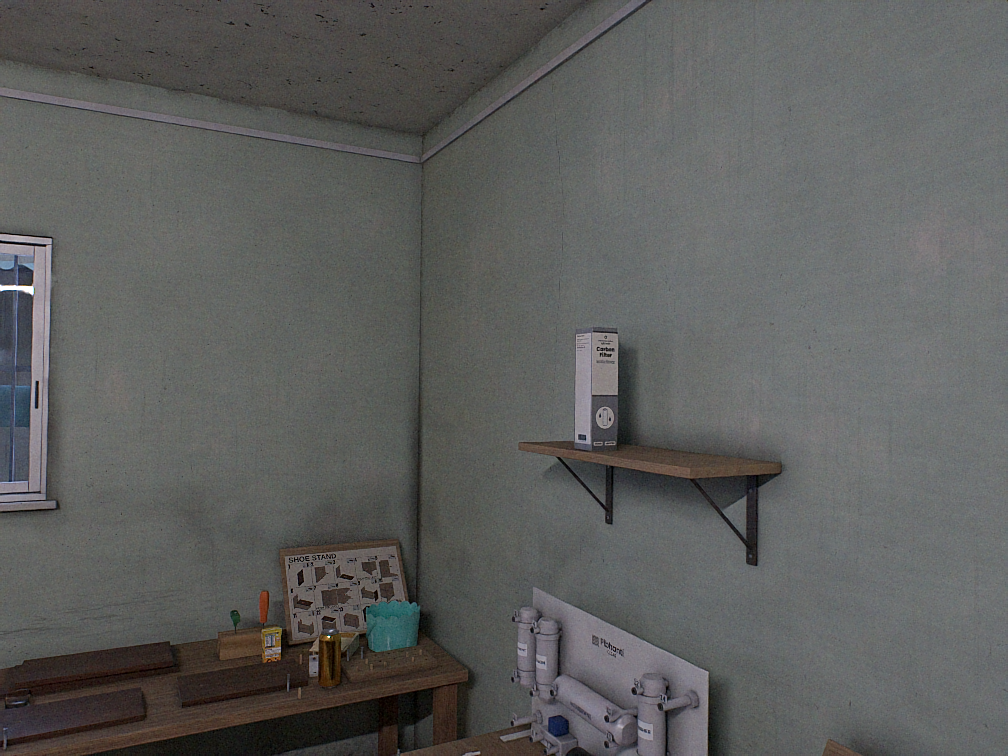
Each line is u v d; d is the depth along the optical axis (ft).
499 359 7.706
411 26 6.841
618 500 5.839
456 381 8.670
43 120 7.788
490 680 7.743
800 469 4.296
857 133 4.005
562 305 6.631
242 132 8.686
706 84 5.049
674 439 5.269
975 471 3.422
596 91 6.215
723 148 4.895
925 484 3.631
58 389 7.823
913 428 3.691
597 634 5.267
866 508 3.914
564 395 6.573
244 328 8.712
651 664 4.736
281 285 8.919
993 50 3.388
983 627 3.379
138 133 8.207
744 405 4.690
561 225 6.671
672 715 4.550
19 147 7.687
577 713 5.100
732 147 4.823
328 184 9.198
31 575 7.692
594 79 6.245
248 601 8.701
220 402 8.578
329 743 9.129
